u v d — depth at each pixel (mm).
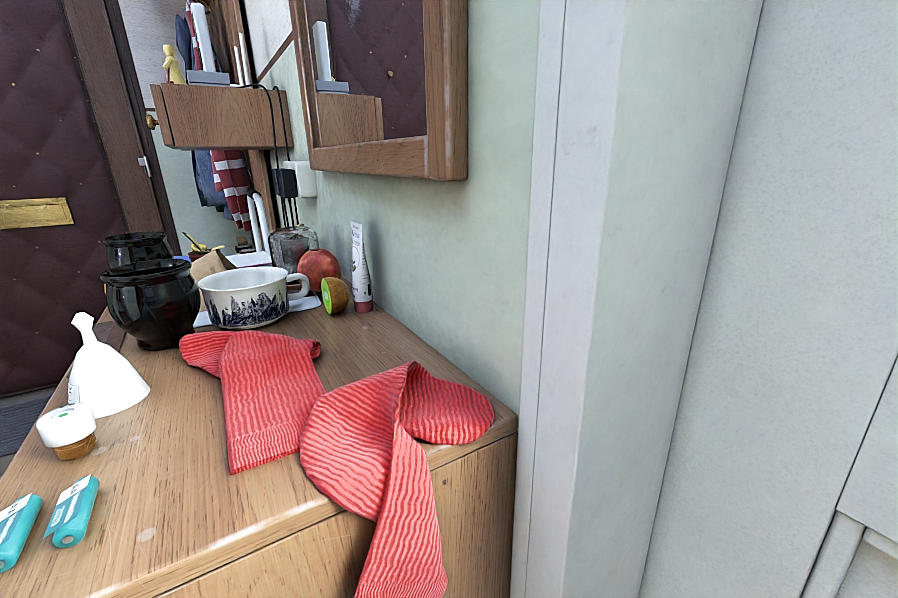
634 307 280
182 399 389
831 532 288
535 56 262
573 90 238
